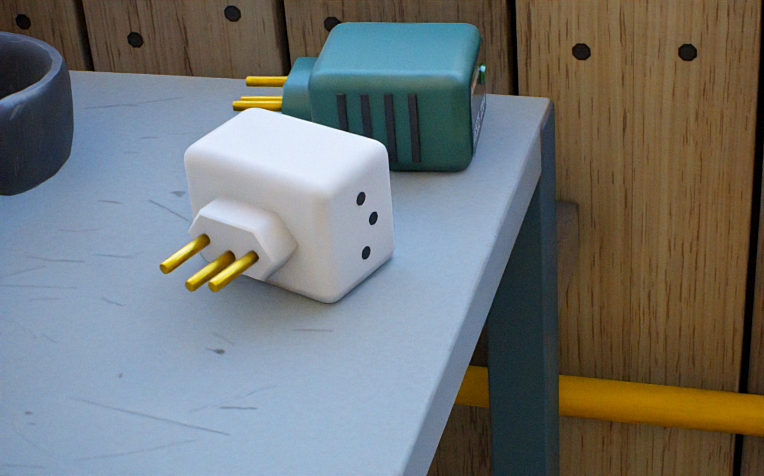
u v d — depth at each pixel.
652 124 0.622
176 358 0.445
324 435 0.411
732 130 0.614
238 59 0.658
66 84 0.529
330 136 0.465
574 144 0.637
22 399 0.433
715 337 0.670
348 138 0.463
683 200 0.638
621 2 0.597
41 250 0.501
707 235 0.644
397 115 0.513
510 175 0.521
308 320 0.457
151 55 0.668
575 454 0.727
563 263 0.624
